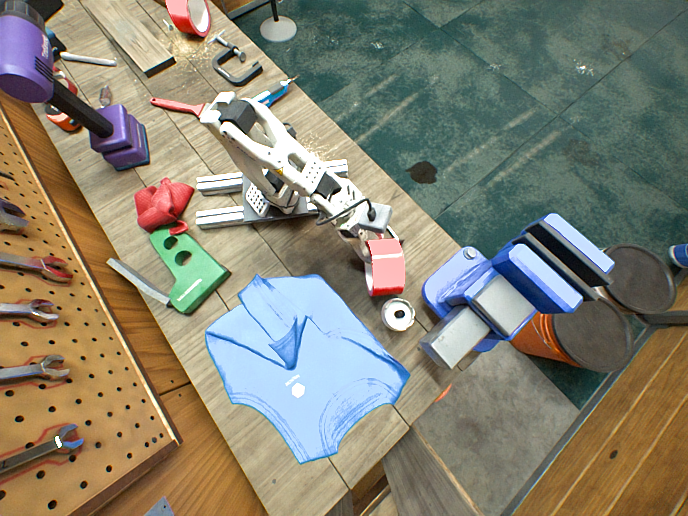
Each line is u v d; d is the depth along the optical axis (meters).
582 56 1.971
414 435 0.473
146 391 0.341
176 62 0.688
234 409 0.440
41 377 0.245
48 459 0.210
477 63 1.939
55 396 0.245
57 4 0.742
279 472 0.413
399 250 0.422
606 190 1.606
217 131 0.295
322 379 0.453
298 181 0.326
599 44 2.013
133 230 0.541
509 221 1.535
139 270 0.514
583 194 1.596
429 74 1.901
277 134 0.313
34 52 0.380
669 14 2.130
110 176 0.581
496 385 1.260
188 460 0.356
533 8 2.141
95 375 0.294
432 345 0.329
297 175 0.332
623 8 2.150
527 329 1.157
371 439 0.428
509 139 1.722
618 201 1.582
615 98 1.842
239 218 0.518
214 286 0.491
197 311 0.490
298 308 0.473
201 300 0.486
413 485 0.371
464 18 2.096
